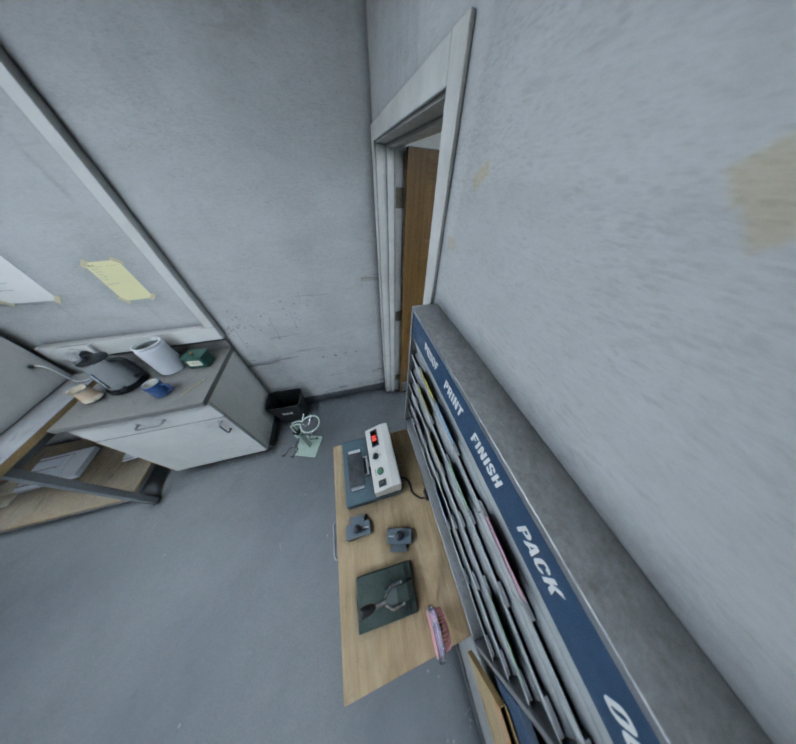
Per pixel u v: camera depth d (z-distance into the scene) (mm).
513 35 199
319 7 623
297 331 1484
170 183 798
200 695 875
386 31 514
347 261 1242
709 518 130
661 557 159
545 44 173
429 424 622
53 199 730
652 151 127
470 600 532
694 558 140
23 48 530
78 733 789
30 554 1159
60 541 1211
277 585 1150
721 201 106
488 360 356
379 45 585
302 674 936
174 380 1148
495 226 280
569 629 183
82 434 987
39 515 1142
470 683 870
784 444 100
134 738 792
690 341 127
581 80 154
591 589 163
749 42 89
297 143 829
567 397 221
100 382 992
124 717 823
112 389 1032
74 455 1363
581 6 144
